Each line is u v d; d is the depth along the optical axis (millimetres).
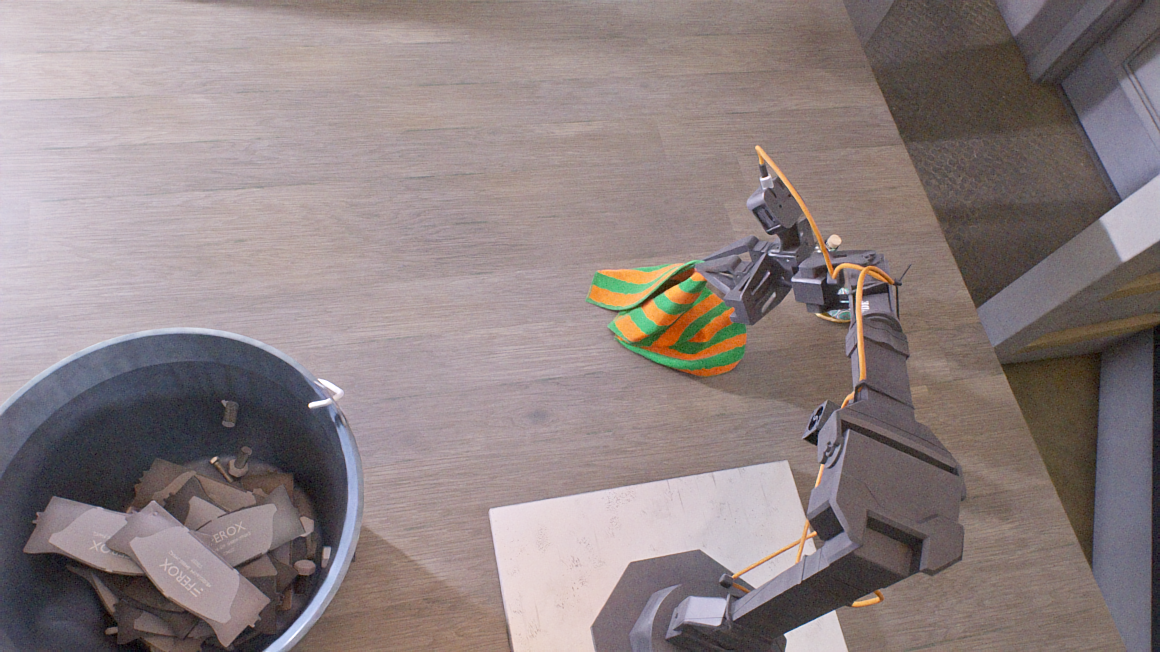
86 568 815
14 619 710
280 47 1228
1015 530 1105
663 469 1056
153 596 788
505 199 1185
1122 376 1955
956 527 589
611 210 1208
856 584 621
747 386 1126
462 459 1016
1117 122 2576
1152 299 1757
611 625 943
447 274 1119
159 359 794
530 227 1172
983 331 1232
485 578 962
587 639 941
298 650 898
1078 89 2699
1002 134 2633
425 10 1306
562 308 1127
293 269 1083
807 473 1088
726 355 1116
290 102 1190
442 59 1271
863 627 1015
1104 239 1463
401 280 1103
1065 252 1544
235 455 963
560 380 1082
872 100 1392
